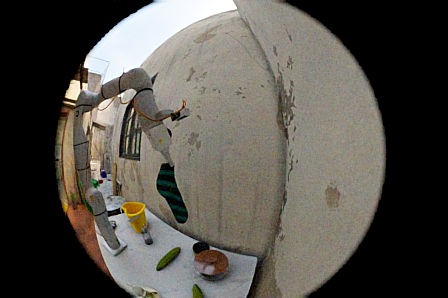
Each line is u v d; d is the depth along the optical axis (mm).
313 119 110
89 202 113
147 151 679
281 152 321
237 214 378
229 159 401
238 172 385
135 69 137
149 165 660
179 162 514
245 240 354
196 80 495
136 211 467
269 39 156
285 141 315
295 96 164
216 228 416
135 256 174
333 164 66
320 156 98
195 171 468
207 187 439
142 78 168
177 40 779
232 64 403
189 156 485
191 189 477
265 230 323
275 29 78
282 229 218
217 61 442
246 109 376
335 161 62
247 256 306
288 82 180
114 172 1421
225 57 421
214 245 418
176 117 303
